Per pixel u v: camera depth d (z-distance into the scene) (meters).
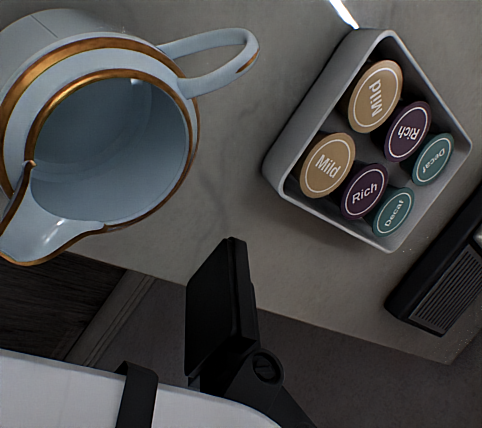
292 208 0.357
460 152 0.406
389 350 0.935
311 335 1.052
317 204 0.356
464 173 0.483
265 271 0.380
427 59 0.353
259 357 0.130
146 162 0.228
